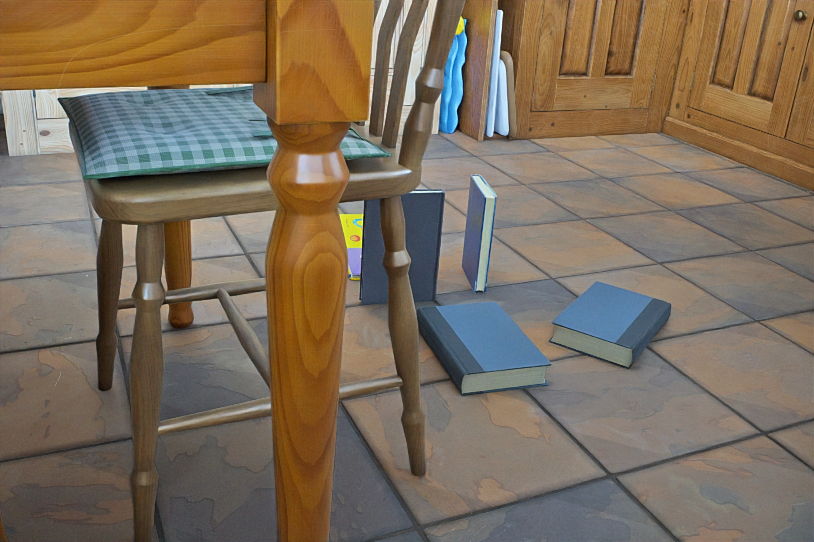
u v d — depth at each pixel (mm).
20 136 2325
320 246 623
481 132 2821
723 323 1613
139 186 798
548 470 1136
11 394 1218
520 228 2047
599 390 1345
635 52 2968
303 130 579
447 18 859
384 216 959
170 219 801
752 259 1955
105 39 517
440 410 1260
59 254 1712
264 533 984
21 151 2343
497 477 1115
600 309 1538
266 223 1962
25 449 1098
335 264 634
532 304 1638
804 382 1412
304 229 617
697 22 2945
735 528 1044
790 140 2627
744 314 1664
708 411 1305
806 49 2533
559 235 2019
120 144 820
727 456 1192
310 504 728
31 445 1108
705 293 1745
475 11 2753
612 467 1151
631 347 1406
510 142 2858
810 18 2500
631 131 3102
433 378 1348
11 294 1525
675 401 1327
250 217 1993
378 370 1360
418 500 1060
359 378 1332
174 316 1436
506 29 2816
